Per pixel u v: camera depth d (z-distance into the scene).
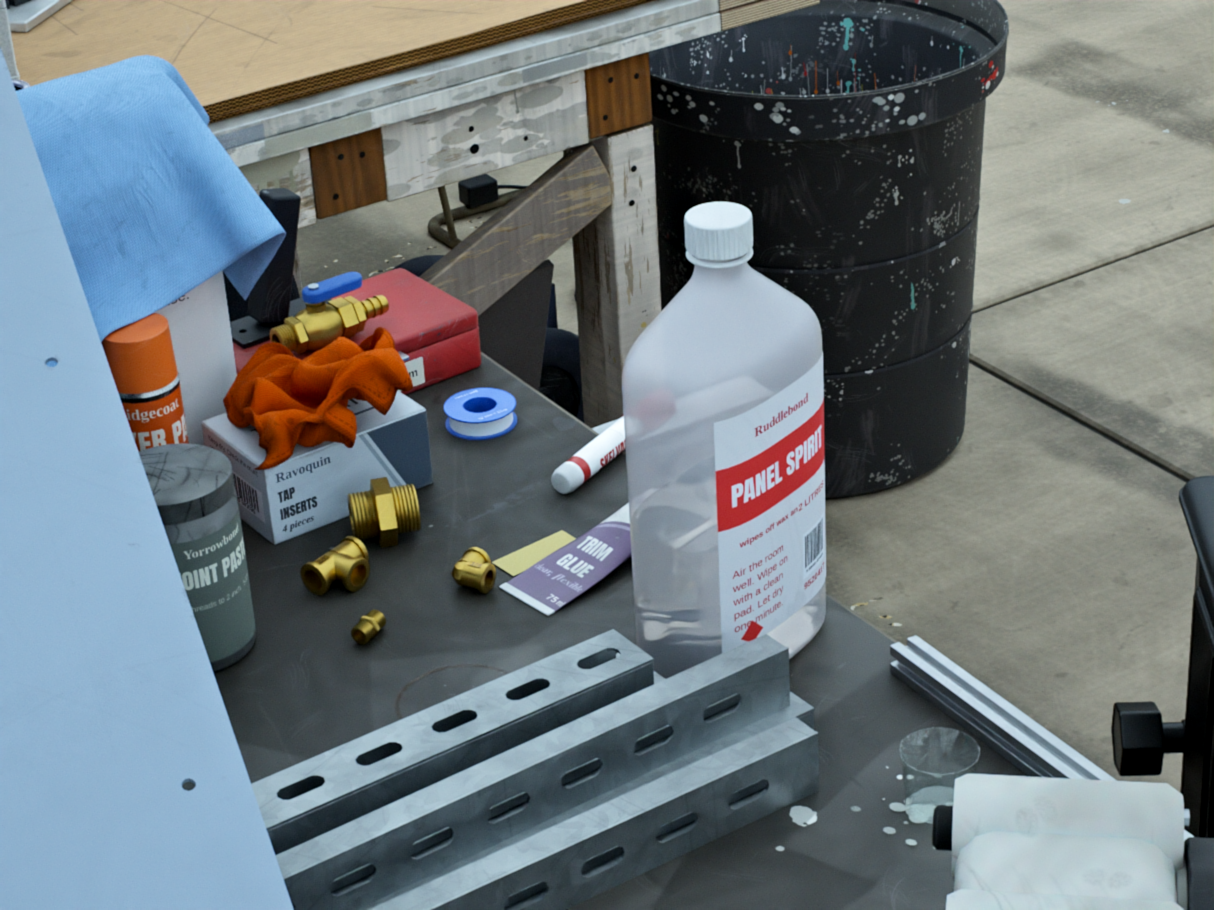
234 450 1.798
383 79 2.676
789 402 1.550
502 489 1.847
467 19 2.751
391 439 1.822
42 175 1.469
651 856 1.461
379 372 1.772
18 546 1.314
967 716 1.566
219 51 2.707
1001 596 3.392
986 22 3.583
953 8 3.649
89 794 1.233
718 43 3.731
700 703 1.514
